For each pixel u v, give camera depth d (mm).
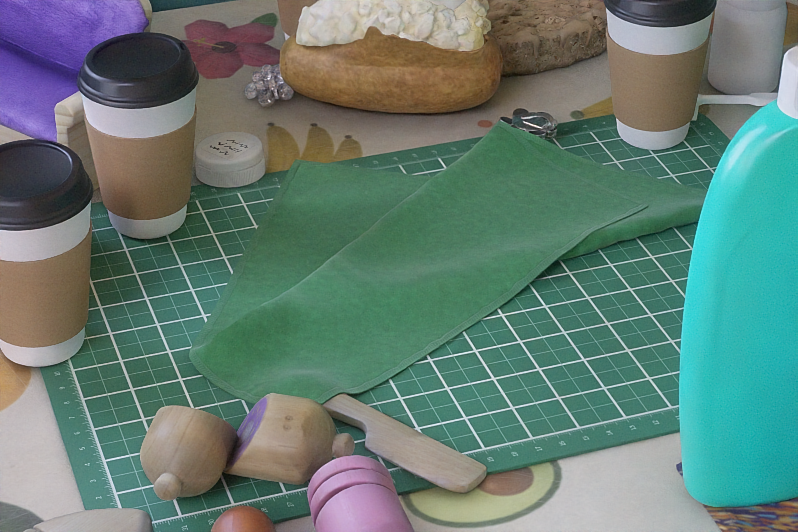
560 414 942
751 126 782
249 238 1072
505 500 891
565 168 1137
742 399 843
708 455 863
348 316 997
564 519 880
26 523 874
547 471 909
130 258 1053
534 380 965
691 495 887
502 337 995
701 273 811
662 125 1140
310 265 1047
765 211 787
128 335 993
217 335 972
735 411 847
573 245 1050
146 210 1051
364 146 1163
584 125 1183
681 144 1165
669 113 1135
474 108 1204
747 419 850
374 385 957
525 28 1230
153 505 882
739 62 1205
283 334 985
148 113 1010
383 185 1118
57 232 915
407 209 1081
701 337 827
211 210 1096
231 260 1053
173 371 968
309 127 1182
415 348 984
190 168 1058
